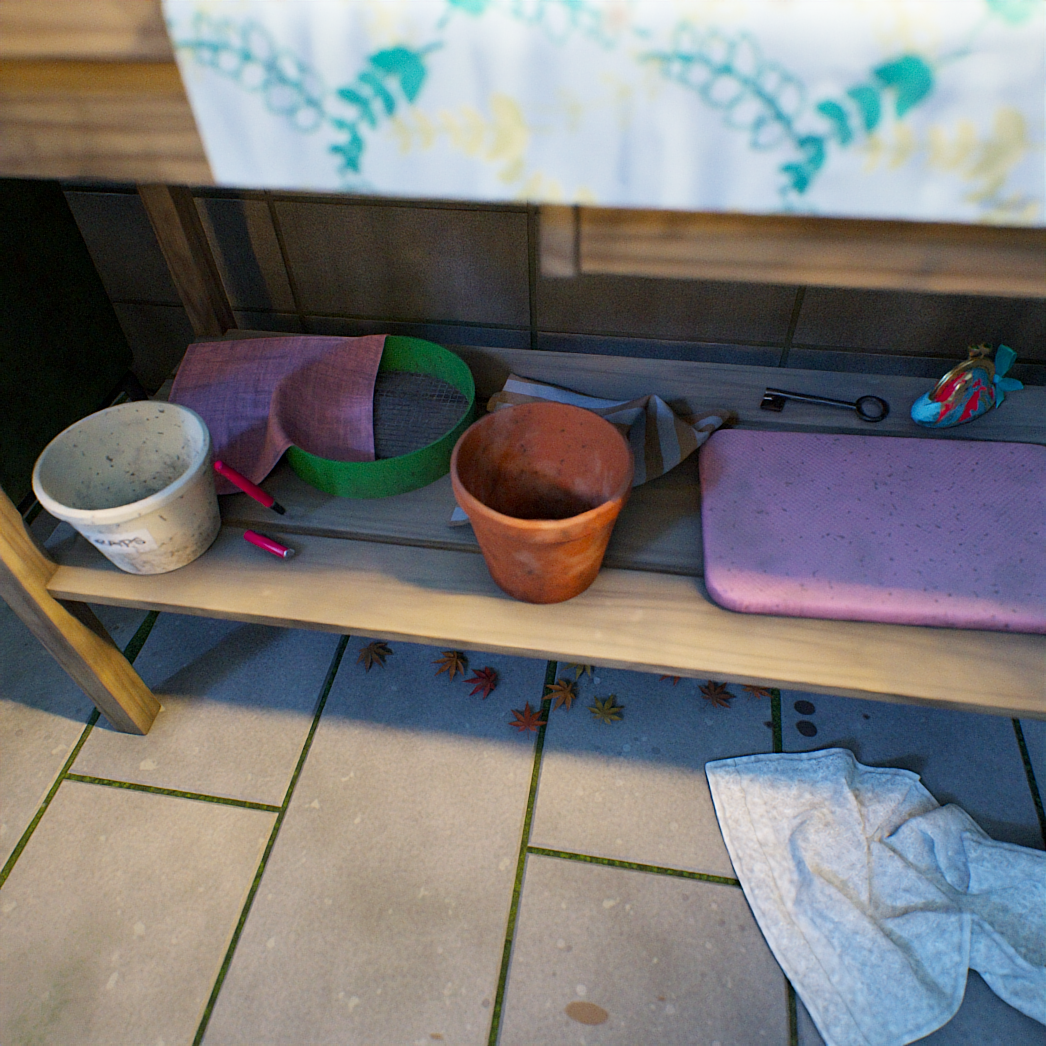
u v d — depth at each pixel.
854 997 0.812
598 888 0.898
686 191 0.366
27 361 0.956
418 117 0.363
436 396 1.031
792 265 0.424
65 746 1.042
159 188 0.976
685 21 0.319
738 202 0.366
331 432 0.973
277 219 1.227
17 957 0.873
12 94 0.432
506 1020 0.815
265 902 0.900
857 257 0.415
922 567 0.775
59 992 0.848
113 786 1.006
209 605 0.810
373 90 0.357
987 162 0.337
